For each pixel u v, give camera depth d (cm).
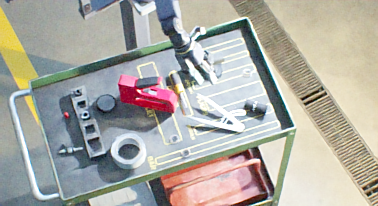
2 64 398.9
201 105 294.2
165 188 342.0
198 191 348.1
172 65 301.5
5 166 375.4
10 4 414.0
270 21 409.2
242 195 347.2
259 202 346.0
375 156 376.9
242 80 298.7
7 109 388.2
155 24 408.6
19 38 405.3
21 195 369.2
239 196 347.0
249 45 305.1
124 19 332.8
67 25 408.5
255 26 408.0
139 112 293.1
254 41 304.3
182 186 332.4
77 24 408.8
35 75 396.1
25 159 279.7
